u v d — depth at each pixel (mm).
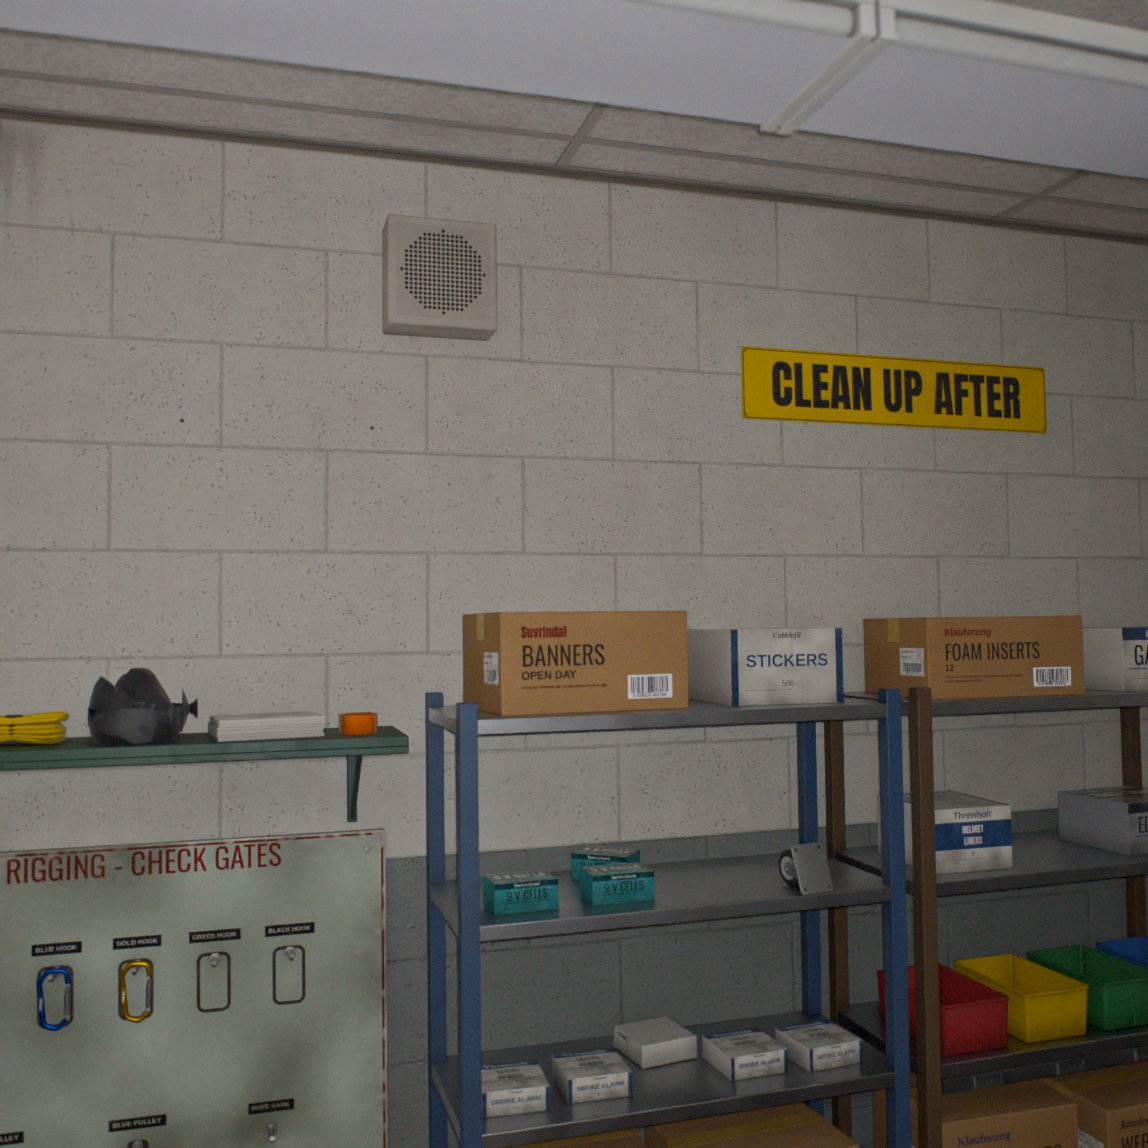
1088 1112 2474
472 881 1995
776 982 2593
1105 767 2903
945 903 2741
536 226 2520
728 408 2637
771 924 2601
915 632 2404
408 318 2319
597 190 2569
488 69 1319
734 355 2648
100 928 2154
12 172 2201
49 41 1946
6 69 2041
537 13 1199
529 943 2429
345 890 2295
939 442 2805
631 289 2579
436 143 2393
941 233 2842
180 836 2228
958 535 2806
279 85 2125
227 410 2299
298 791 2301
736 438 2639
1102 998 2428
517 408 2483
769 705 2263
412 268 2327
